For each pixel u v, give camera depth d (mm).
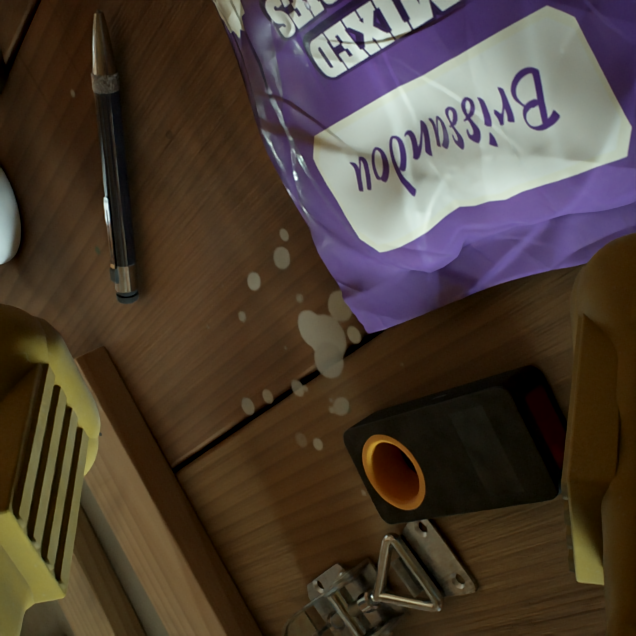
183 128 422
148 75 426
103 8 433
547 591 361
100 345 543
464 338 347
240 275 429
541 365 327
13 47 502
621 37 243
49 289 564
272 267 411
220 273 439
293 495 458
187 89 410
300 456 443
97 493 567
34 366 155
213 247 436
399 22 268
